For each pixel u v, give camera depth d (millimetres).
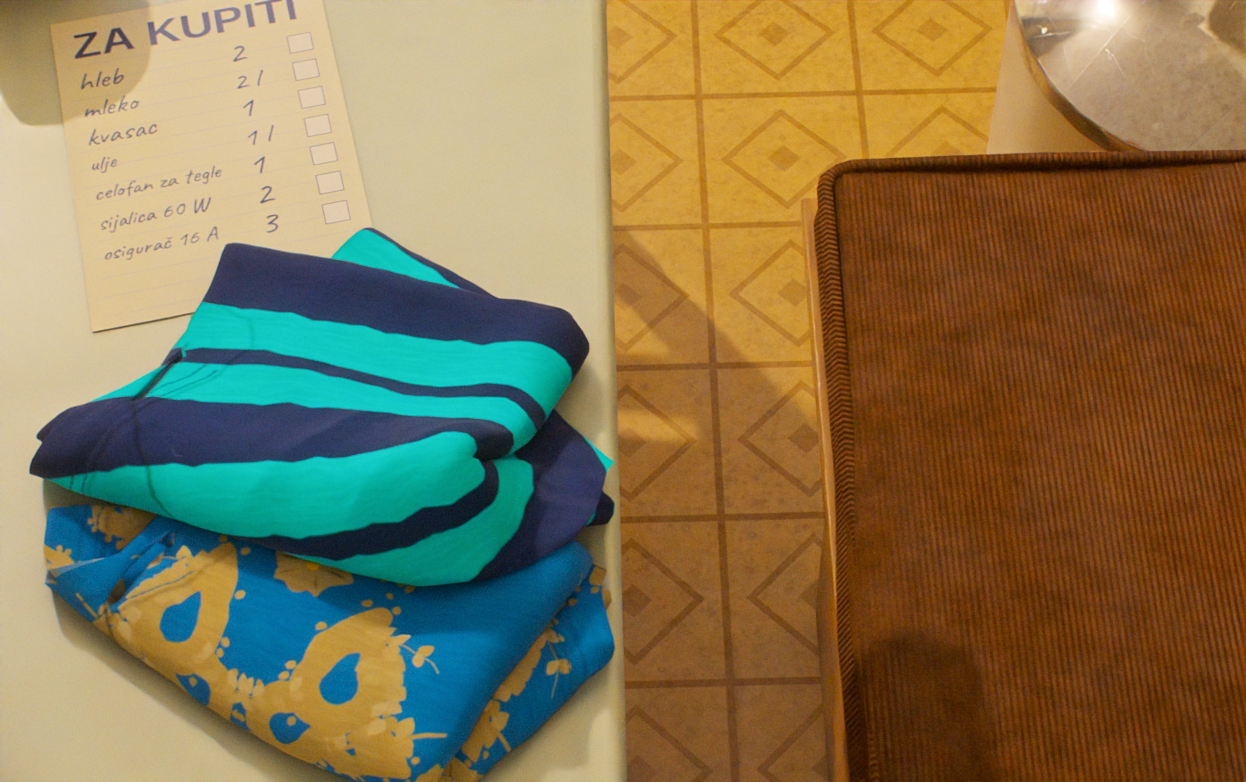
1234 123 1426
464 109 960
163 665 812
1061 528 1199
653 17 2019
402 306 887
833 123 1954
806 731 1656
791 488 1763
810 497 1759
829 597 1596
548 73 970
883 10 2021
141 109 961
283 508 810
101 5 993
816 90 1973
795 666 1683
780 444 1784
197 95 965
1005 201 1325
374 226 928
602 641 817
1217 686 1149
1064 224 1315
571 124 956
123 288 912
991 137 1618
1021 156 1336
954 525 1202
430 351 876
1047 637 1164
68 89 967
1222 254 1298
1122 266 1296
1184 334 1266
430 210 933
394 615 811
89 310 907
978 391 1250
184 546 829
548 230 927
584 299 908
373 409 836
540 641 816
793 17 2018
